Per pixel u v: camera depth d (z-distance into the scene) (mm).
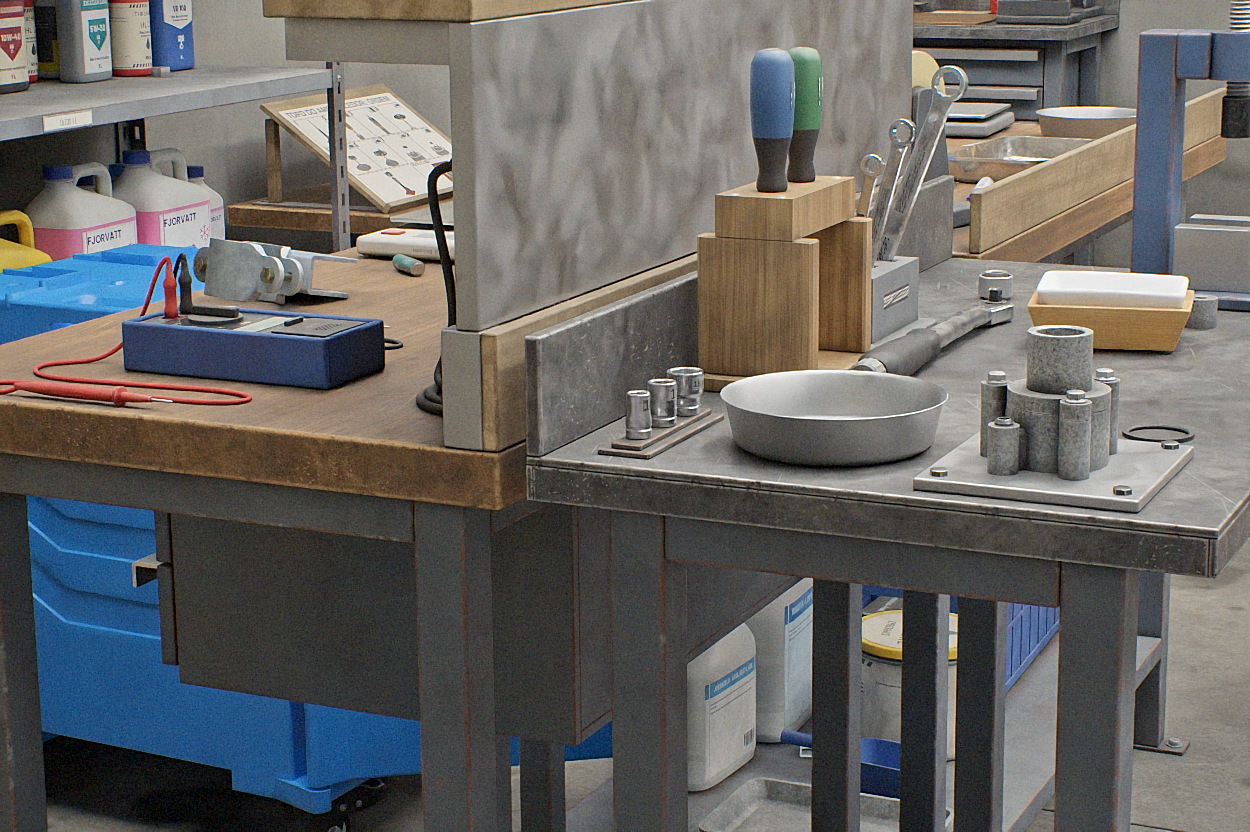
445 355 1588
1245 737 3583
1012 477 1479
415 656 1986
